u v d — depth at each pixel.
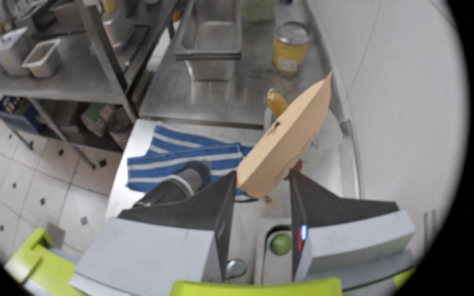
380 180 0.323
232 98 0.665
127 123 1.080
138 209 0.082
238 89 0.684
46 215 1.291
